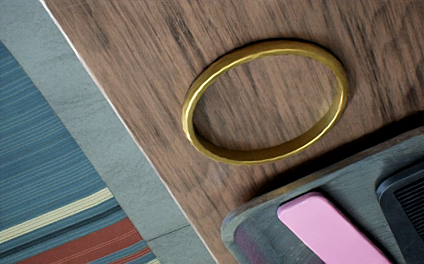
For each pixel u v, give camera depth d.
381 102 0.455
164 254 1.795
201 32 0.404
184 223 1.743
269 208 0.491
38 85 1.448
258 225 0.499
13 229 1.657
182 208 0.481
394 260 0.545
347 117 0.458
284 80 0.433
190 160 0.457
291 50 0.412
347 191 0.494
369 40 0.426
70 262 1.750
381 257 0.529
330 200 0.496
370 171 0.486
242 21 0.404
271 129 0.453
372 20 0.418
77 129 1.527
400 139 0.456
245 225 0.493
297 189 0.464
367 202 0.503
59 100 1.477
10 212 1.625
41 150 1.538
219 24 0.403
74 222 1.675
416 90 0.454
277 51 0.411
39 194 1.608
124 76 0.412
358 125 0.463
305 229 0.498
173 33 0.401
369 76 0.442
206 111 0.437
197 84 0.418
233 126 0.447
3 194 1.591
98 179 1.615
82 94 1.478
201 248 1.804
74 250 1.728
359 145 0.474
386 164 0.485
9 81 1.427
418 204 0.503
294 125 0.455
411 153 0.483
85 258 1.750
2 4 1.334
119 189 1.645
